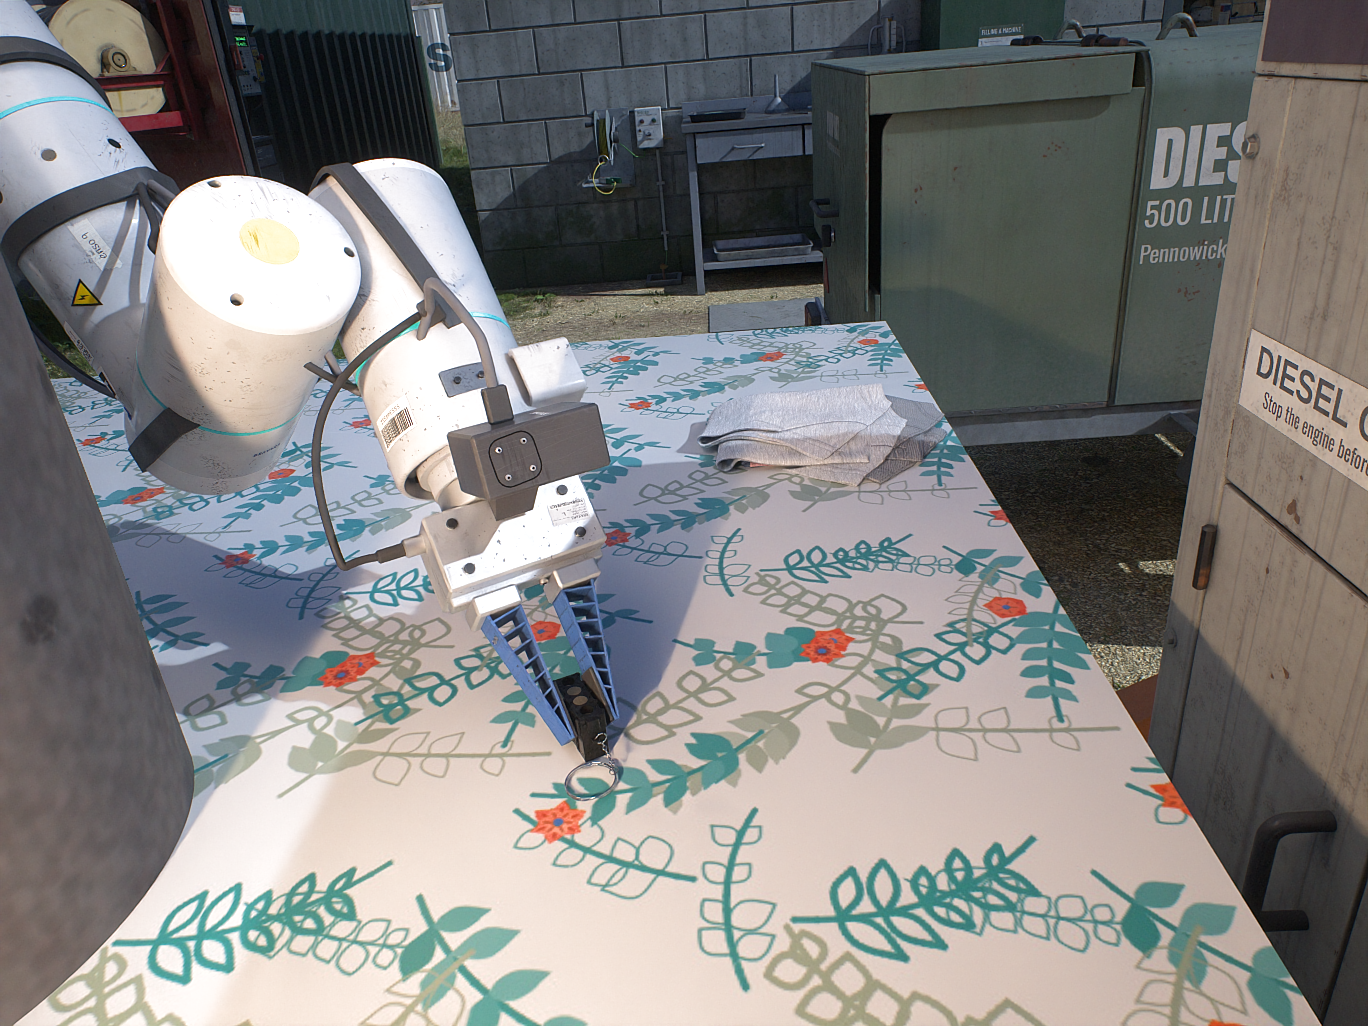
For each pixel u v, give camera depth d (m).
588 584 0.558
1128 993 0.379
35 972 0.410
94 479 0.974
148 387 0.561
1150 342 1.925
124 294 0.584
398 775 0.530
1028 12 4.544
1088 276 1.871
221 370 0.522
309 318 0.506
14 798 0.395
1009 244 1.848
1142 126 1.754
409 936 0.431
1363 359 0.504
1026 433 2.024
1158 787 0.477
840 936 0.413
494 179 5.375
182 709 0.602
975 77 1.709
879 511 0.772
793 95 5.125
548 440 0.463
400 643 0.651
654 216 5.444
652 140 5.200
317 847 0.485
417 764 0.537
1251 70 1.715
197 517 0.868
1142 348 1.931
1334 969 0.566
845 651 0.602
